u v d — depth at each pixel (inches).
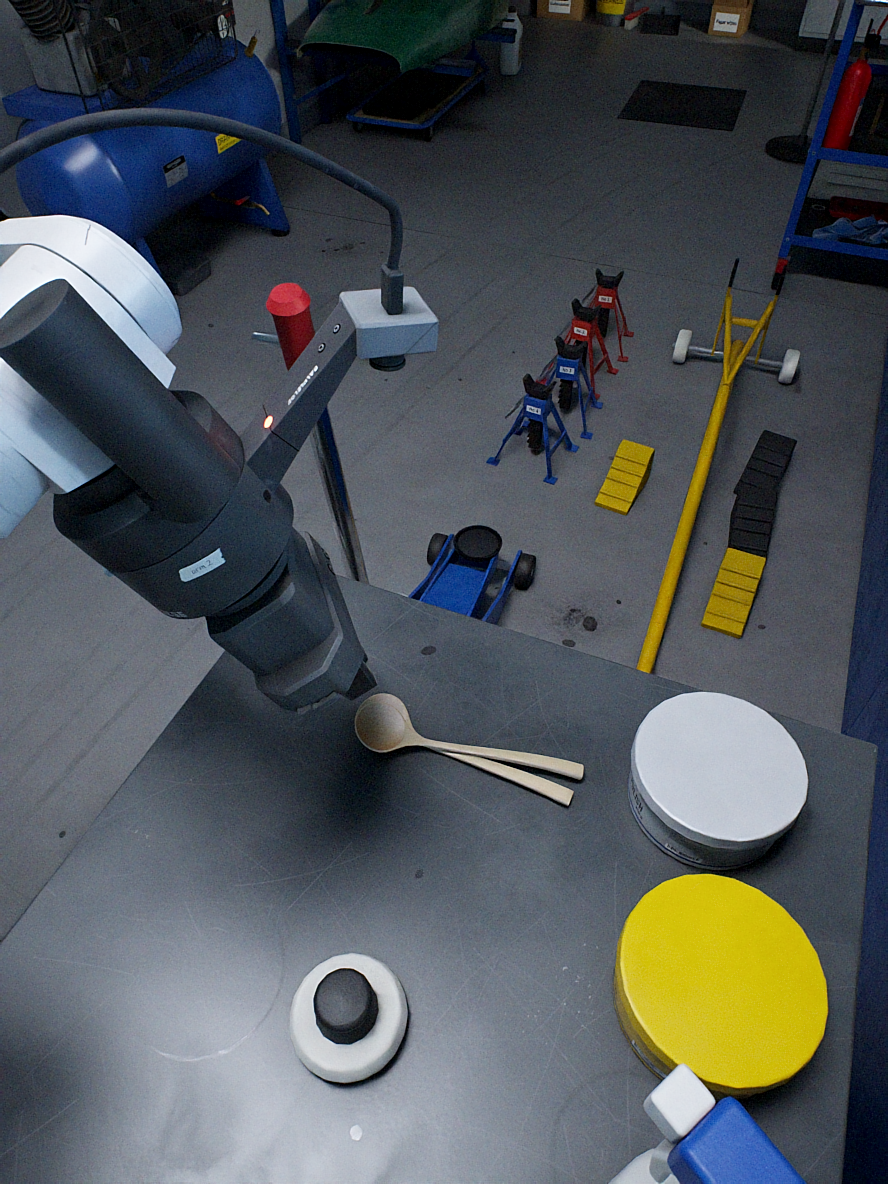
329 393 14.22
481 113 161.15
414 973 19.26
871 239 107.53
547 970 19.28
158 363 13.07
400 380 98.56
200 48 102.80
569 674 25.09
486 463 87.80
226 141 106.14
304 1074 17.86
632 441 90.18
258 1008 18.77
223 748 23.42
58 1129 17.21
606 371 99.33
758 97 166.22
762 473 83.89
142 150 94.57
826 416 93.00
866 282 113.97
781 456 83.58
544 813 21.98
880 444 79.97
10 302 11.79
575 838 21.49
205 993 18.99
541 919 20.08
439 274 116.51
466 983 19.10
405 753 23.26
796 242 107.17
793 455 88.31
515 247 122.01
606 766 22.93
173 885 20.73
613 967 19.31
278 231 124.51
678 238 123.60
